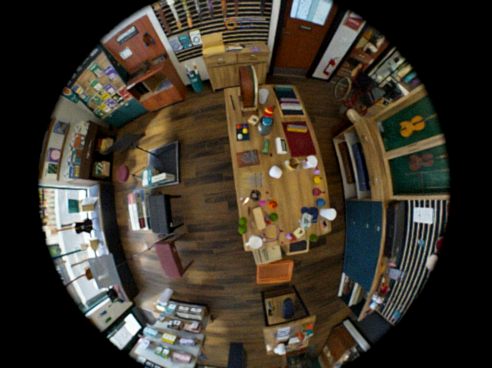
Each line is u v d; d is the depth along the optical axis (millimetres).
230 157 1787
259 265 1567
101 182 1537
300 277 1617
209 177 1770
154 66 1016
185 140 1826
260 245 818
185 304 1486
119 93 1088
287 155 922
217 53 1096
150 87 1292
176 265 1202
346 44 784
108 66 562
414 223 548
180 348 645
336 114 1829
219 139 1813
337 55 1103
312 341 1375
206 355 1368
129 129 1899
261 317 1549
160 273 1653
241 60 1250
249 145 933
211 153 1798
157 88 1422
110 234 1460
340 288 1454
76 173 921
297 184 903
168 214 1335
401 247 685
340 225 1671
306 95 1867
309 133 930
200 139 1821
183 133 1838
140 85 1171
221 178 1766
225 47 1116
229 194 1747
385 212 836
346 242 1530
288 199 896
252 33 946
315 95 1868
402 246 667
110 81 804
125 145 962
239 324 1535
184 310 1346
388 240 743
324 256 1636
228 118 956
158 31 565
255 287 1621
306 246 1204
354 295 1093
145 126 1883
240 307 1583
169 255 1209
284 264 1647
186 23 602
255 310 1571
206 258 1677
